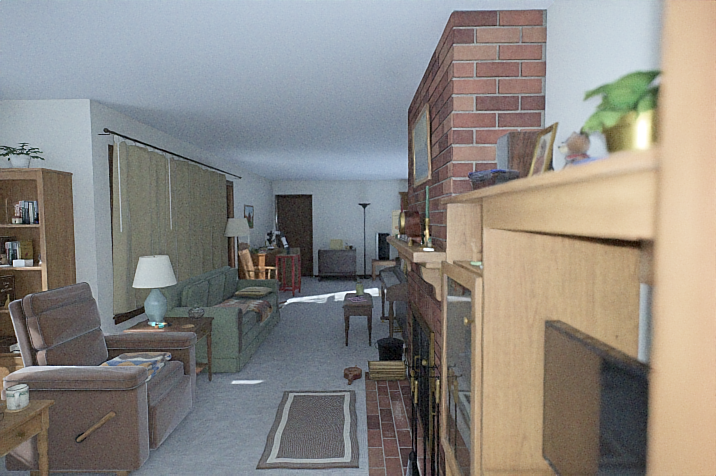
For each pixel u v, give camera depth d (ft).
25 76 8.793
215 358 12.345
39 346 7.635
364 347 14.804
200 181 16.360
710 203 1.022
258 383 11.619
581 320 3.927
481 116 6.186
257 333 14.840
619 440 2.739
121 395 7.144
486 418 3.987
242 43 7.238
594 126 2.878
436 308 7.538
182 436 8.798
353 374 11.801
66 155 10.531
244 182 24.601
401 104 11.175
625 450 2.678
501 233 3.890
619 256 3.891
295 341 15.601
